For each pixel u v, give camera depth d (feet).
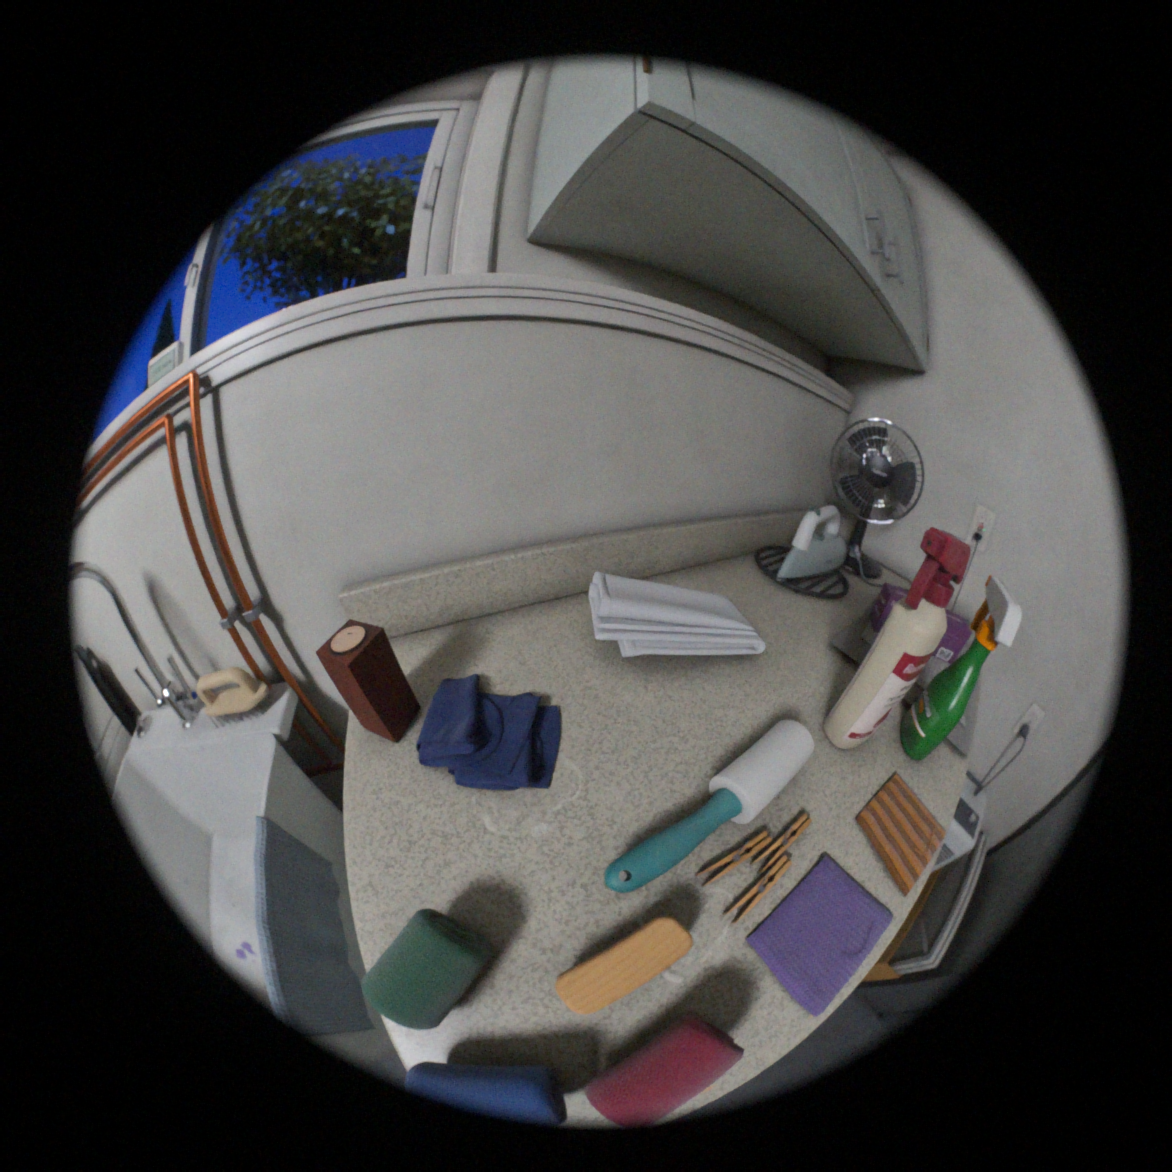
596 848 0.666
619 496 1.666
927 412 1.511
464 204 0.675
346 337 0.706
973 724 0.748
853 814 0.640
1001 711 1.129
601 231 0.897
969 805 1.040
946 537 0.463
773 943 0.365
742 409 1.727
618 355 1.260
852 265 0.637
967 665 0.583
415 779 0.779
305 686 1.261
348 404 0.858
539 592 1.613
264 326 0.434
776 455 2.072
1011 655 1.091
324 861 0.723
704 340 1.343
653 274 1.310
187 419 0.386
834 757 0.841
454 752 0.807
